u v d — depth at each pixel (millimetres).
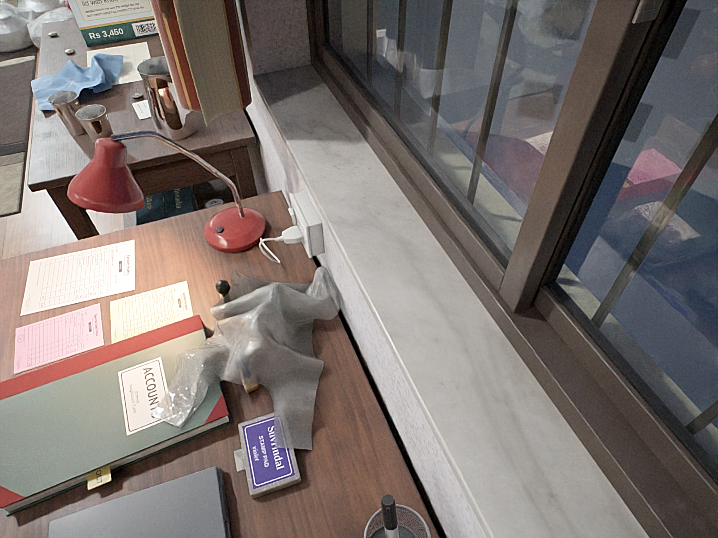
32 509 698
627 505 489
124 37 1799
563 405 545
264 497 706
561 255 547
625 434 505
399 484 717
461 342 622
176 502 680
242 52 911
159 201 1704
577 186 463
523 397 571
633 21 342
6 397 780
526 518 484
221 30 848
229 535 661
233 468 734
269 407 799
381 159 873
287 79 1090
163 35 855
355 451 749
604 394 535
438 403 567
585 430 519
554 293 579
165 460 743
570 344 567
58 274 996
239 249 1031
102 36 1769
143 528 659
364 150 906
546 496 498
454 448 531
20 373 845
